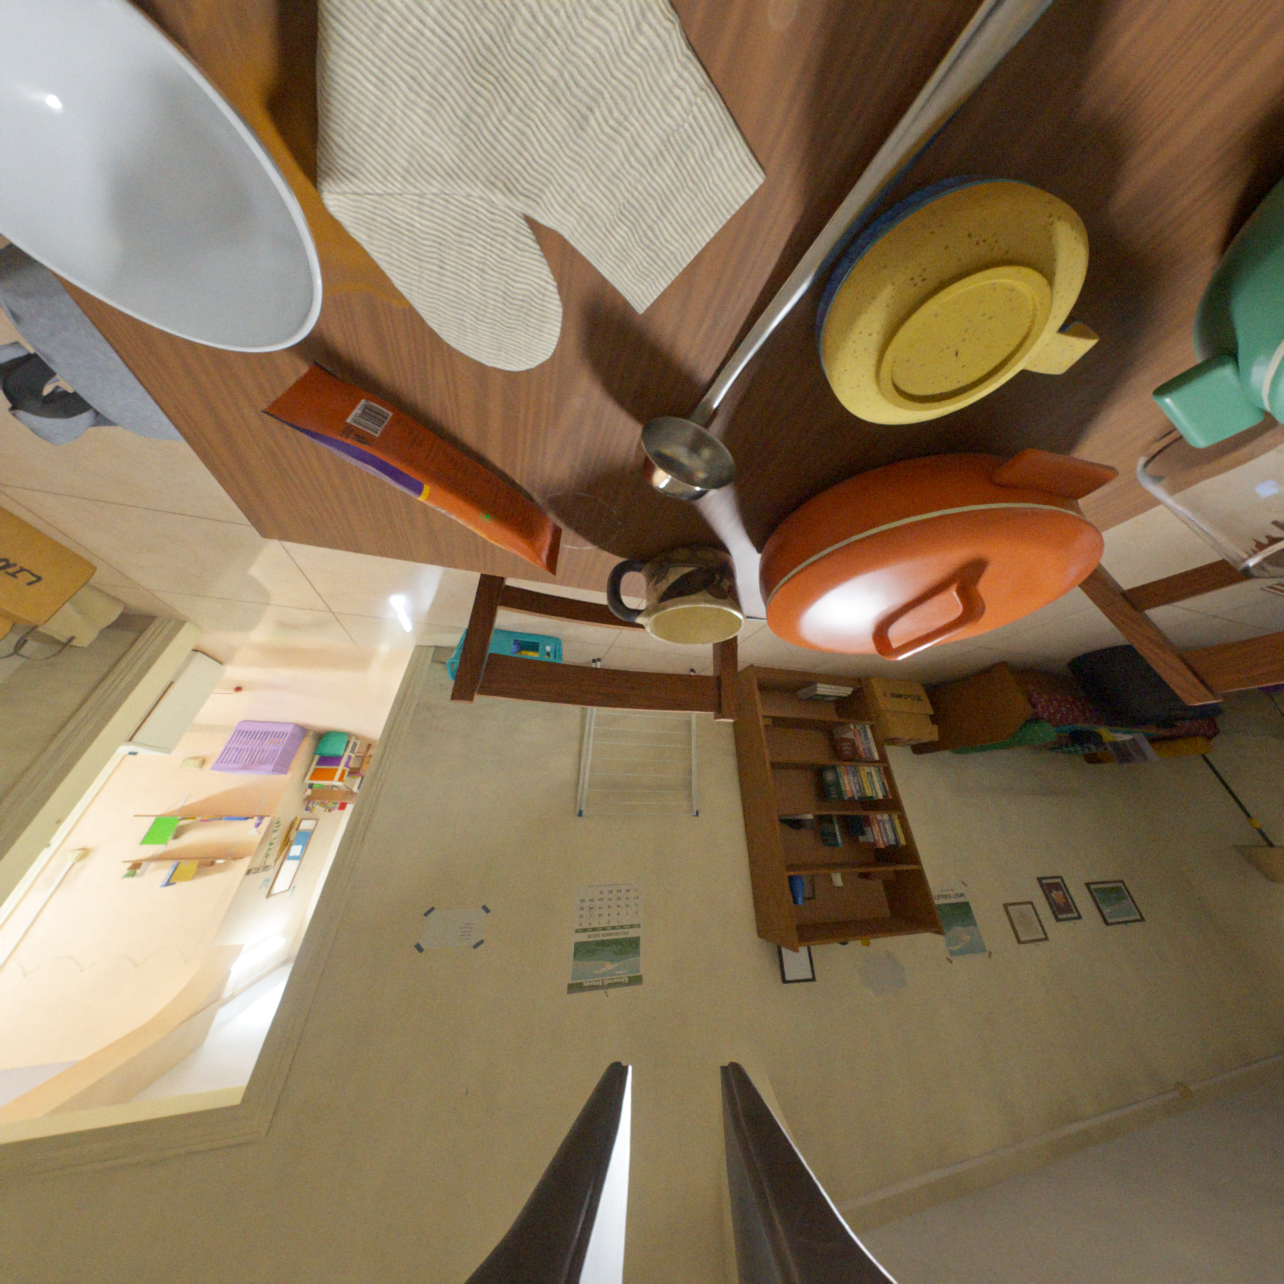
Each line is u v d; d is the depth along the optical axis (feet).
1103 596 2.109
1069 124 0.552
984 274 0.532
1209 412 0.728
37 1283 3.335
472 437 0.993
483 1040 4.849
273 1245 3.744
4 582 4.080
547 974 5.347
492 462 1.062
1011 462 0.823
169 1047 8.261
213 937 10.326
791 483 1.134
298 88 0.520
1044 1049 6.821
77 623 5.179
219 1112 4.026
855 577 0.981
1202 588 1.861
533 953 5.416
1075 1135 6.284
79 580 4.731
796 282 0.688
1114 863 9.564
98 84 0.502
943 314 0.581
